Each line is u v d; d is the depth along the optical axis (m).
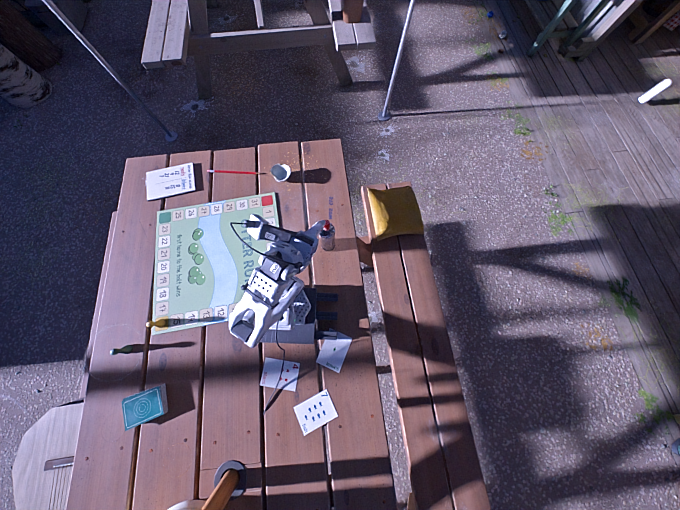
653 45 1.858
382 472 0.455
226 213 0.620
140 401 0.480
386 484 0.449
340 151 0.680
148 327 0.541
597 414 1.110
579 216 1.418
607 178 1.496
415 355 0.791
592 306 1.259
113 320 0.543
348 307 0.549
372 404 0.489
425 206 1.444
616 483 1.031
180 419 0.484
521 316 1.246
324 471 0.456
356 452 0.465
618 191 1.467
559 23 1.706
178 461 0.462
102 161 1.561
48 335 1.234
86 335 1.233
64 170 1.542
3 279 1.326
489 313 1.252
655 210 1.427
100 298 0.855
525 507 1.009
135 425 0.467
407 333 0.812
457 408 0.744
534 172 1.512
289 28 1.345
